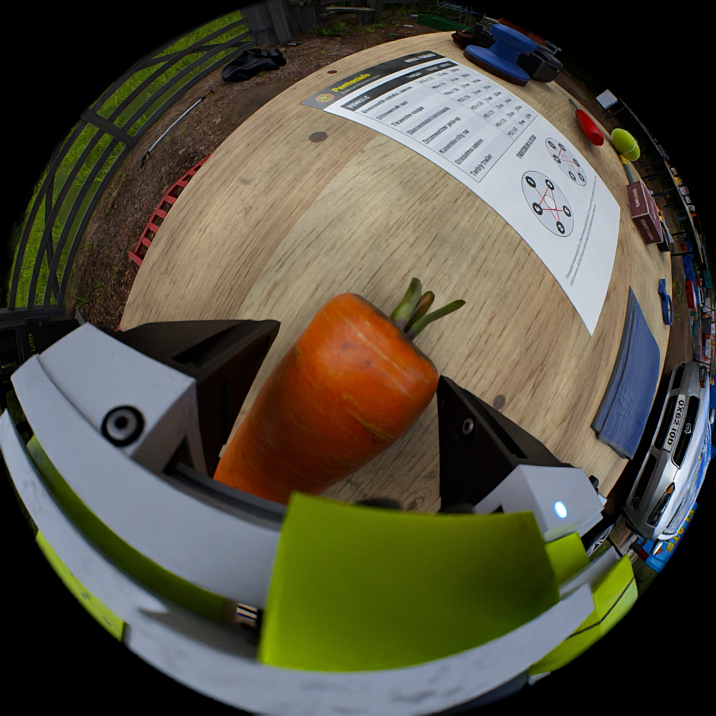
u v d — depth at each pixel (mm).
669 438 511
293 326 131
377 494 146
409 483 145
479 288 128
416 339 132
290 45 557
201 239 122
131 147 586
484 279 127
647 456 743
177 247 123
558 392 137
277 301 129
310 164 116
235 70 523
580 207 114
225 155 113
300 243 124
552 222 119
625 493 1142
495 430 72
